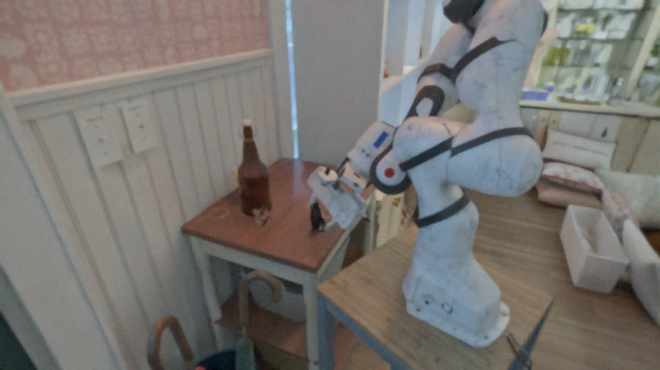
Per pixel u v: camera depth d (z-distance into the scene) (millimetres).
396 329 668
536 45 573
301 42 1300
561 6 2912
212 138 1045
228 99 1079
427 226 646
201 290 1131
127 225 829
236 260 975
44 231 650
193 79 925
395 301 733
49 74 625
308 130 1457
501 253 2209
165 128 879
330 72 1305
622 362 1523
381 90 1284
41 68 612
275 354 1265
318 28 1251
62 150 666
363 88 1279
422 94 734
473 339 638
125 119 769
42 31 604
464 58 592
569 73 3166
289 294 1060
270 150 1363
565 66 3156
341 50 1251
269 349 1250
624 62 2922
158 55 825
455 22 681
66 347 731
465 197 635
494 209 2697
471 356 616
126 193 811
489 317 645
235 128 1138
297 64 1346
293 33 1298
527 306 720
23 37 581
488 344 635
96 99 700
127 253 844
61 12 625
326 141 1445
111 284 819
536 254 2199
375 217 1437
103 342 811
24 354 676
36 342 690
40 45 605
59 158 664
